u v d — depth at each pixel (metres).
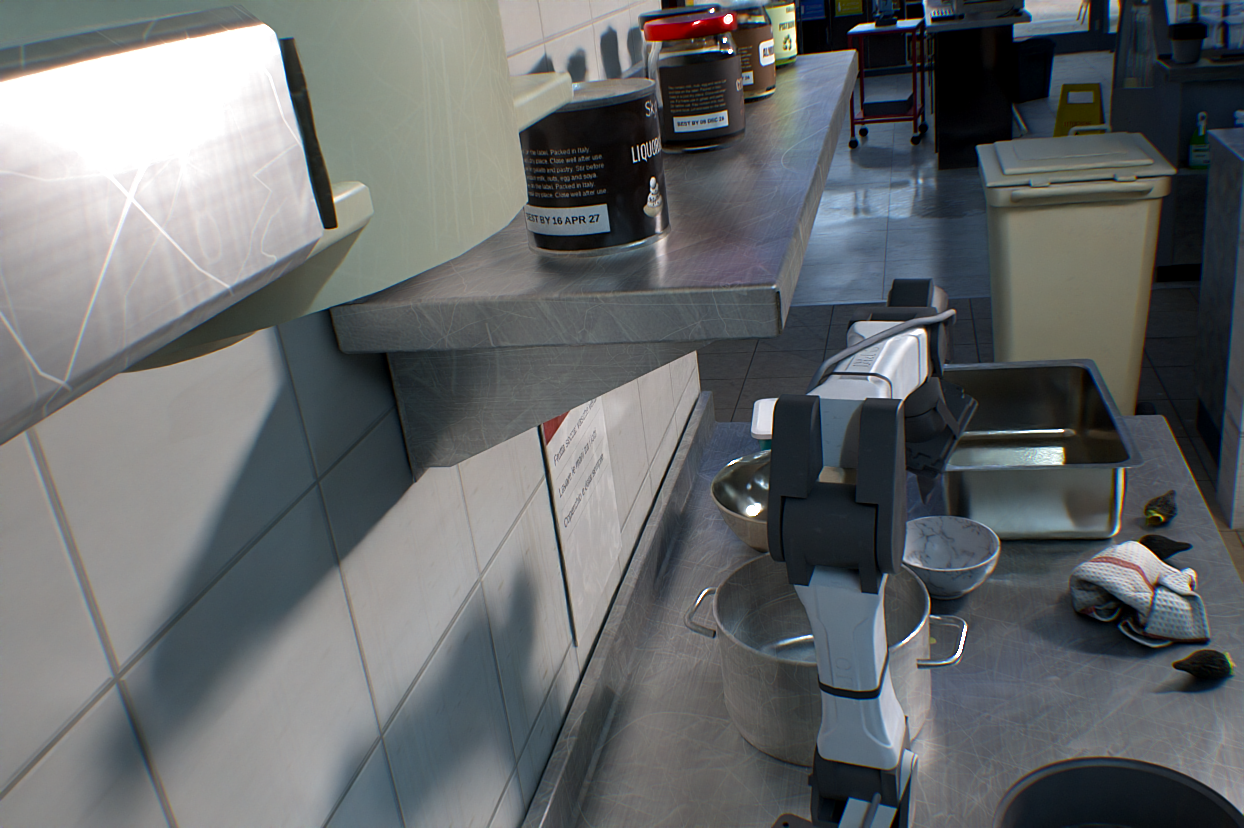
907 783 0.930
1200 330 3.532
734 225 0.774
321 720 0.706
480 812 0.953
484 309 0.688
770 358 4.674
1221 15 7.314
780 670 1.093
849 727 0.900
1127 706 1.157
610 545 1.345
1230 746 1.084
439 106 0.290
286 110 0.150
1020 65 9.193
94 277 0.114
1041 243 3.241
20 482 0.474
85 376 0.114
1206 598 1.309
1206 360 3.466
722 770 1.142
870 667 0.859
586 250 0.743
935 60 7.202
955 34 7.112
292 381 0.681
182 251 0.128
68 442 0.502
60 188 0.110
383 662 0.788
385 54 0.271
